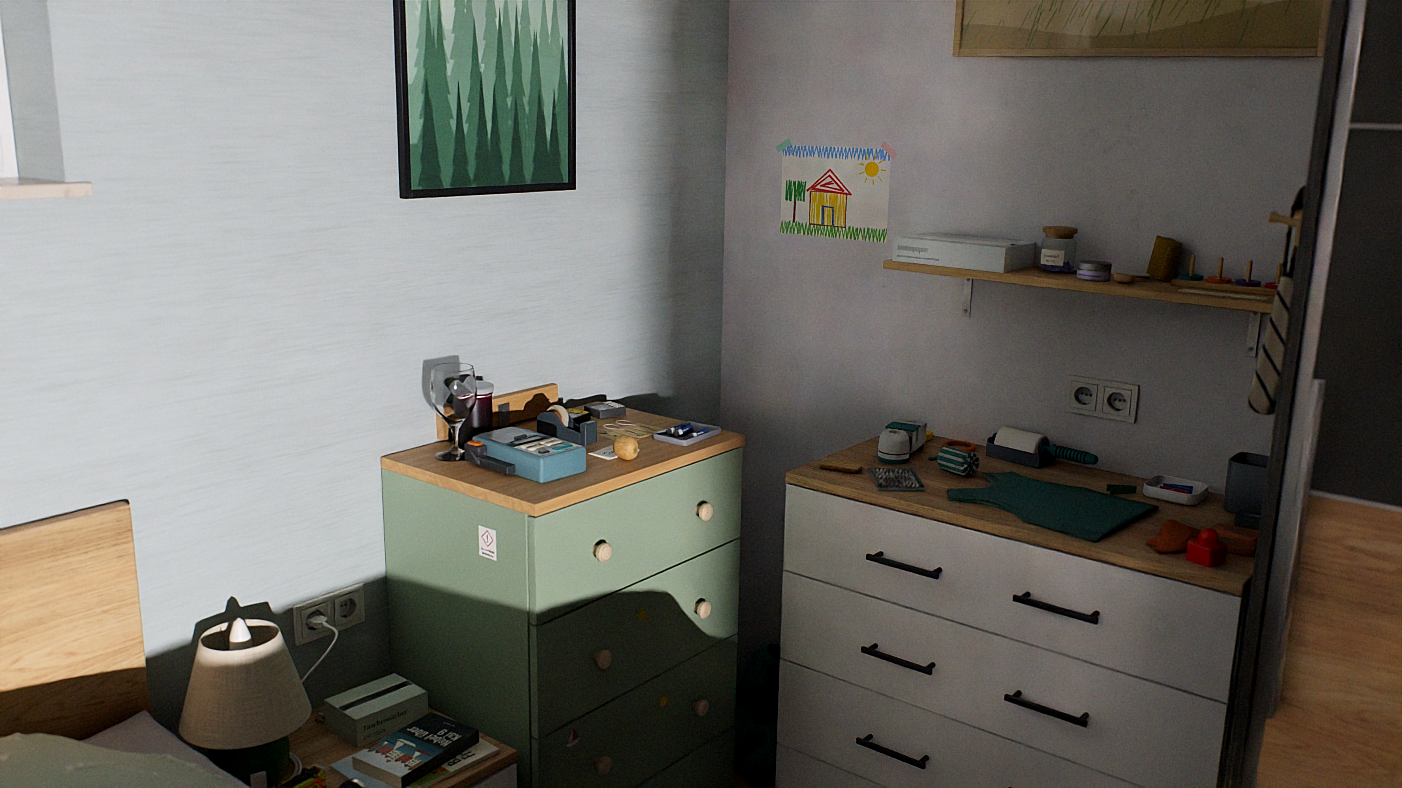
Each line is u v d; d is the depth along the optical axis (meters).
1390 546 1.670
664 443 2.470
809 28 2.820
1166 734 2.094
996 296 2.649
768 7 2.879
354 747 2.185
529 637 2.165
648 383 2.941
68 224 1.820
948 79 2.629
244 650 1.975
